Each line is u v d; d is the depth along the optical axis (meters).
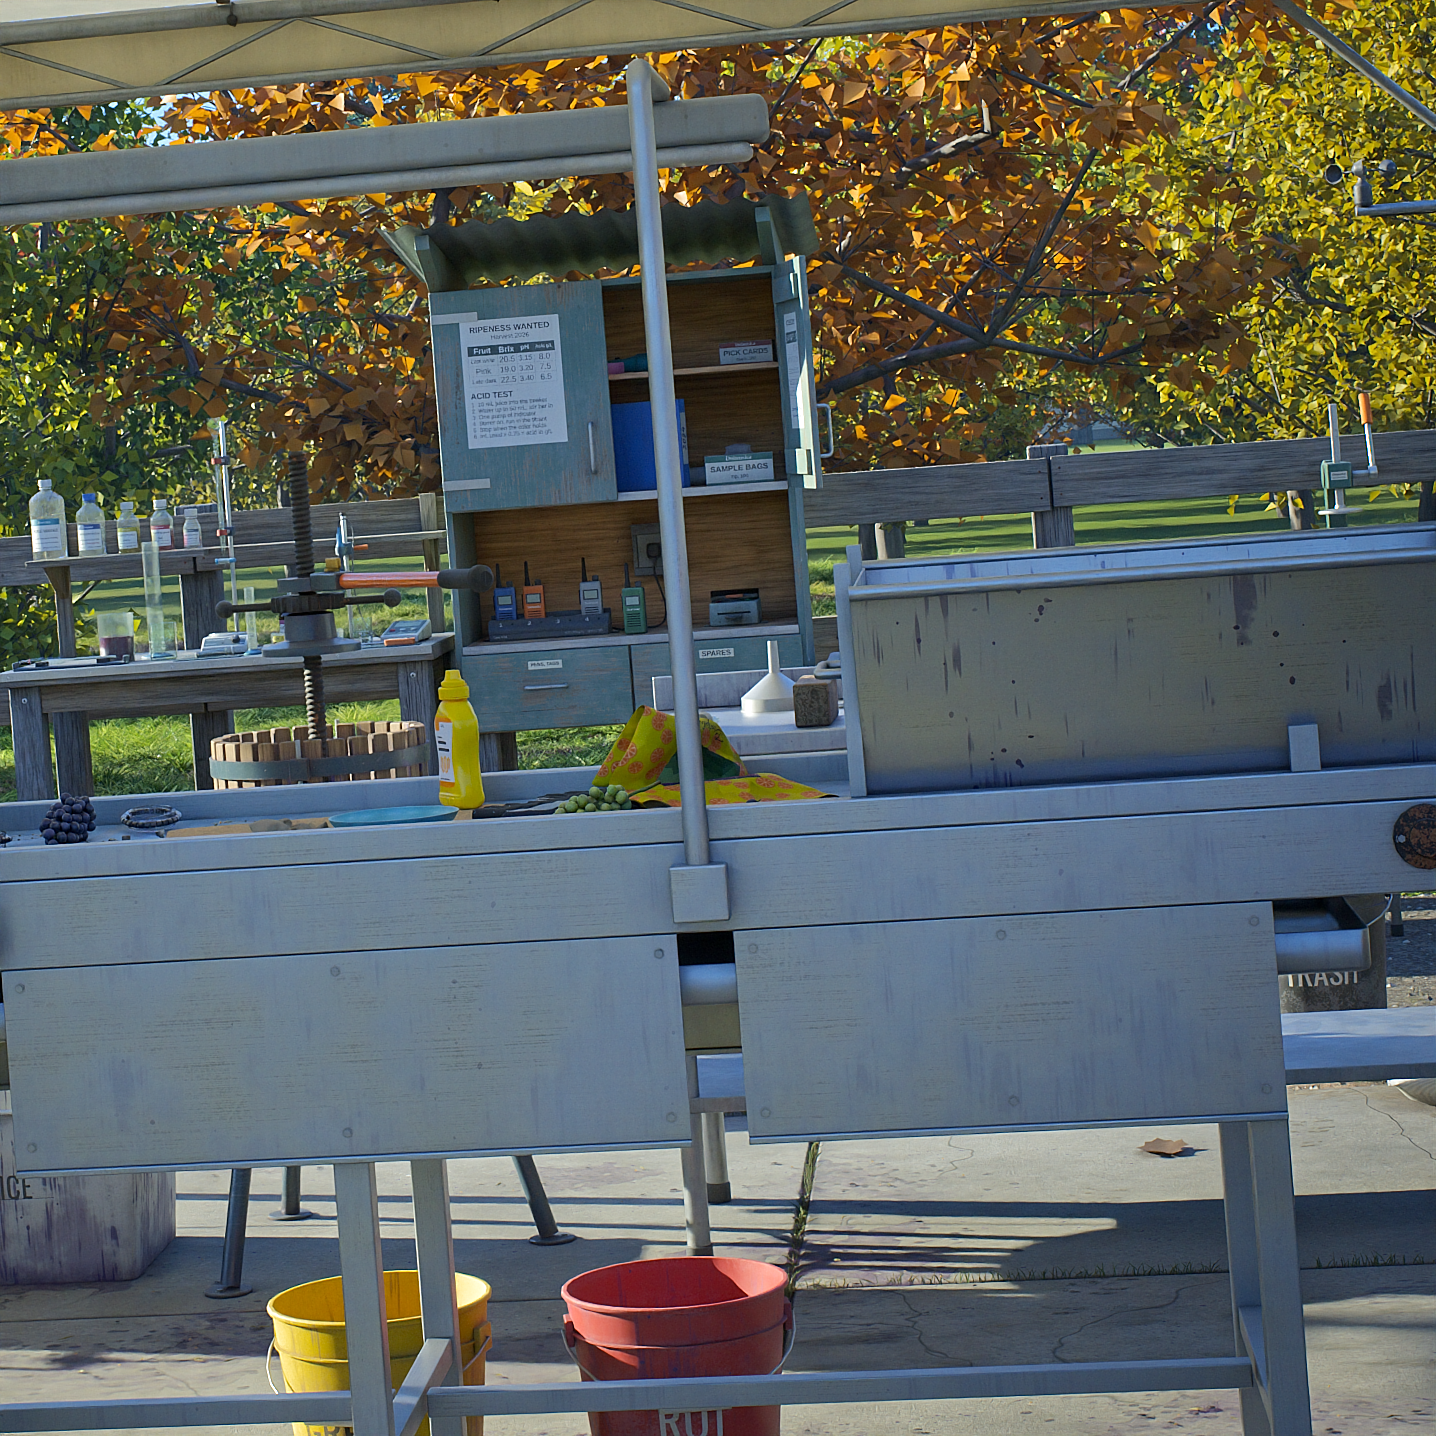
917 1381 4.206
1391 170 9.214
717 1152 6.494
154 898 4.050
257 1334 5.782
